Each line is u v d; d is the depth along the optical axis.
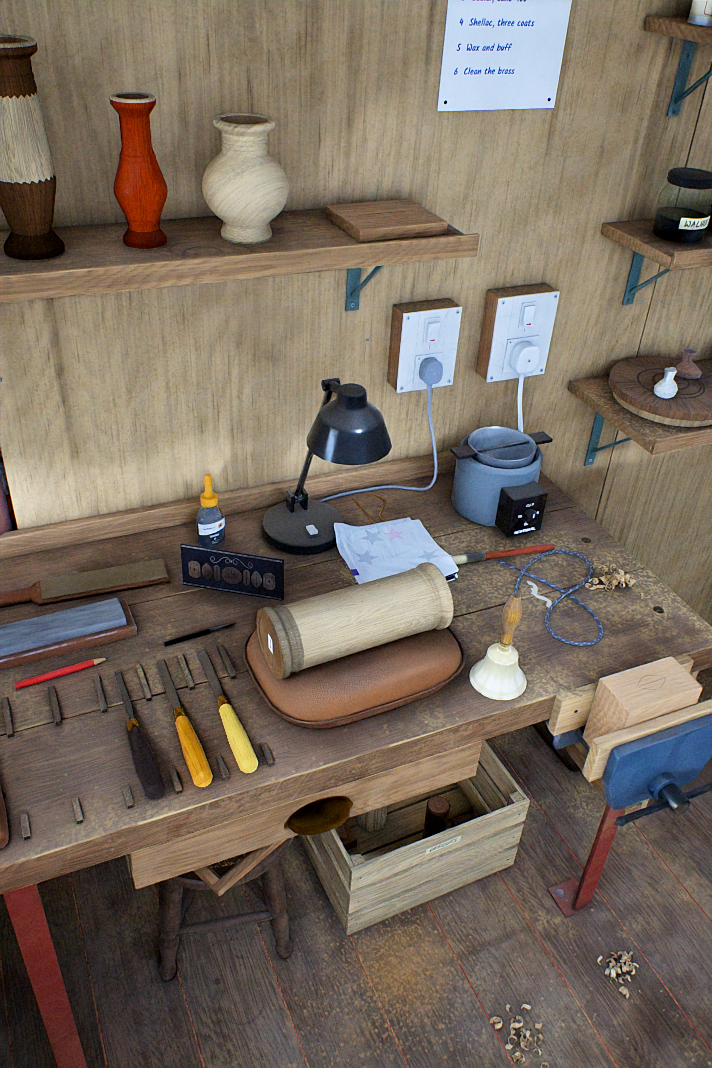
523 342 1.597
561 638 1.366
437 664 1.231
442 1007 1.679
